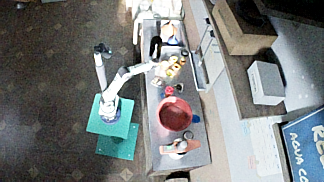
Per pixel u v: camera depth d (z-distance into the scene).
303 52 0.607
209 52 1.466
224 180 1.236
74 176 1.971
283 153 0.609
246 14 0.703
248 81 0.743
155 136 1.492
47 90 2.423
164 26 2.023
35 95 2.355
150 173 1.670
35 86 2.417
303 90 0.615
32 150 2.005
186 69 1.838
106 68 2.727
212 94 1.471
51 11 3.144
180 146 1.222
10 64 2.505
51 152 2.049
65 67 2.636
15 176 1.801
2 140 1.966
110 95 1.260
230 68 0.760
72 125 2.263
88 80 2.594
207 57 1.508
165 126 1.442
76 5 3.285
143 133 2.302
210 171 1.485
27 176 1.838
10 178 1.776
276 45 0.761
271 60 0.803
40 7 3.171
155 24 2.069
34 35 2.833
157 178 2.120
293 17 0.428
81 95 2.474
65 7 3.230
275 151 0.758
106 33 3.038
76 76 2.595
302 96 0.620
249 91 0.720
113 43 2.959
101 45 1.037
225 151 1.249
